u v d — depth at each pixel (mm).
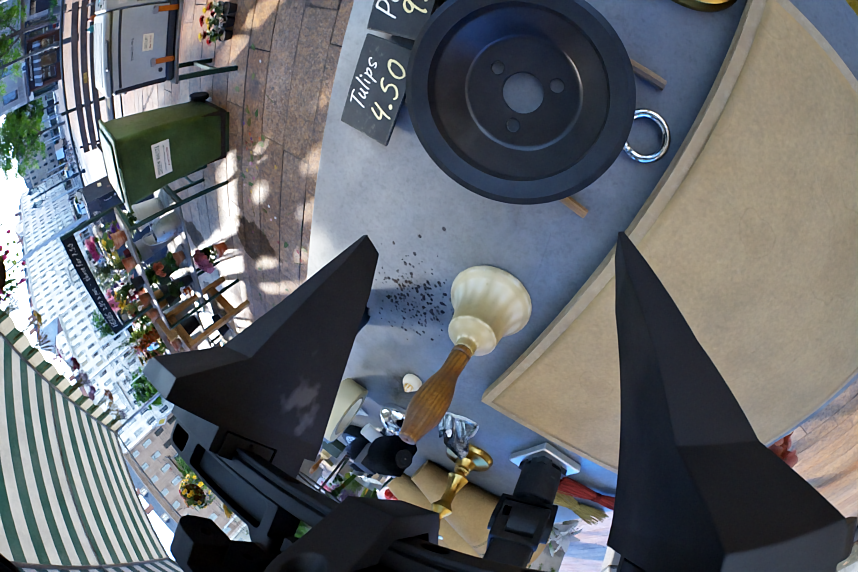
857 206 57
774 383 149
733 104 104
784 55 62
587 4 111
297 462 87
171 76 1085
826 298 97
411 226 298
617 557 1262
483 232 263
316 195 340
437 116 199
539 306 272
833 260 86
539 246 244
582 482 382
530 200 188
